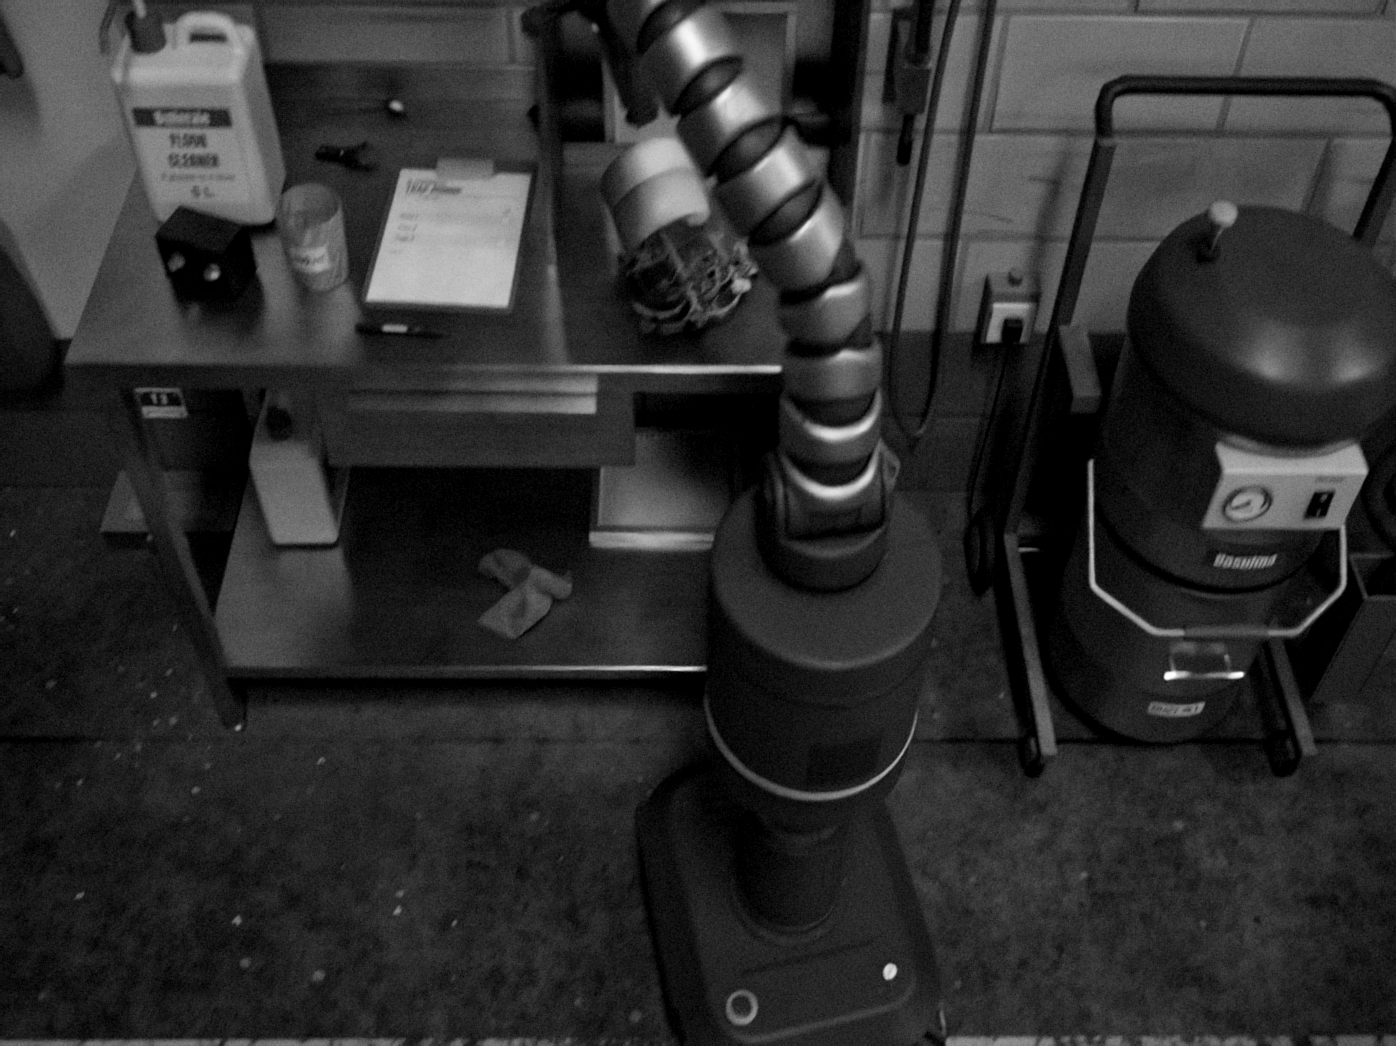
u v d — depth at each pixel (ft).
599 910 8.186
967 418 9.674
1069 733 8.974
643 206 6.662
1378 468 8.504
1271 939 8.164
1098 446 7.887
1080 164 8.249
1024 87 7.885
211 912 8.130
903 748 6.188
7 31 7.337
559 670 8.403
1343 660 8.298
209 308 6.785
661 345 6.696
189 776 8.659
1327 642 8.342
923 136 7.633
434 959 7.988
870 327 5.114
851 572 5.553
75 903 8.146
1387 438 9.849
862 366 5.078
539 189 7.383
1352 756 8.915
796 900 7.147
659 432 9.457
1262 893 8.336
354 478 9.254
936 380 9.231
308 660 8.387
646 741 8.875
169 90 6.567
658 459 9.389
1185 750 8.916
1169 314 6.913
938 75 7.348
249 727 8.877
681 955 7.430
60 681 9.053
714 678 6.001
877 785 6.153
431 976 7.928
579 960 8.002
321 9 7.511
